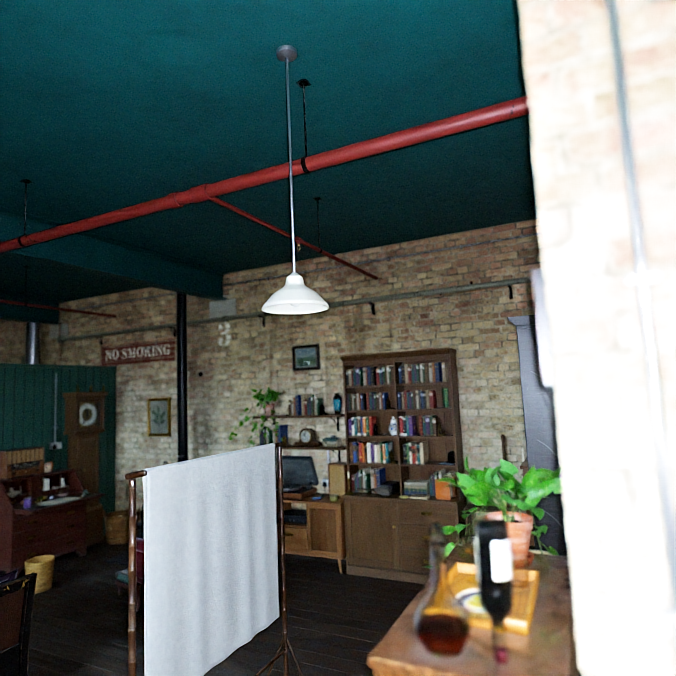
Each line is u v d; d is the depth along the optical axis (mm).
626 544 925
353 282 5886
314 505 5378
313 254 5998
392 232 5283
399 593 4665
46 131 3028
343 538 5243
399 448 5199
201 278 6373
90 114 2868
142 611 4515
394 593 4669
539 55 1064
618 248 969
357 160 3589
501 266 5151
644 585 911
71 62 2422
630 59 988
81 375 6998
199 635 2562
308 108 2904
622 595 922
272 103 2838
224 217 4621
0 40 2256
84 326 7914
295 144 3318
